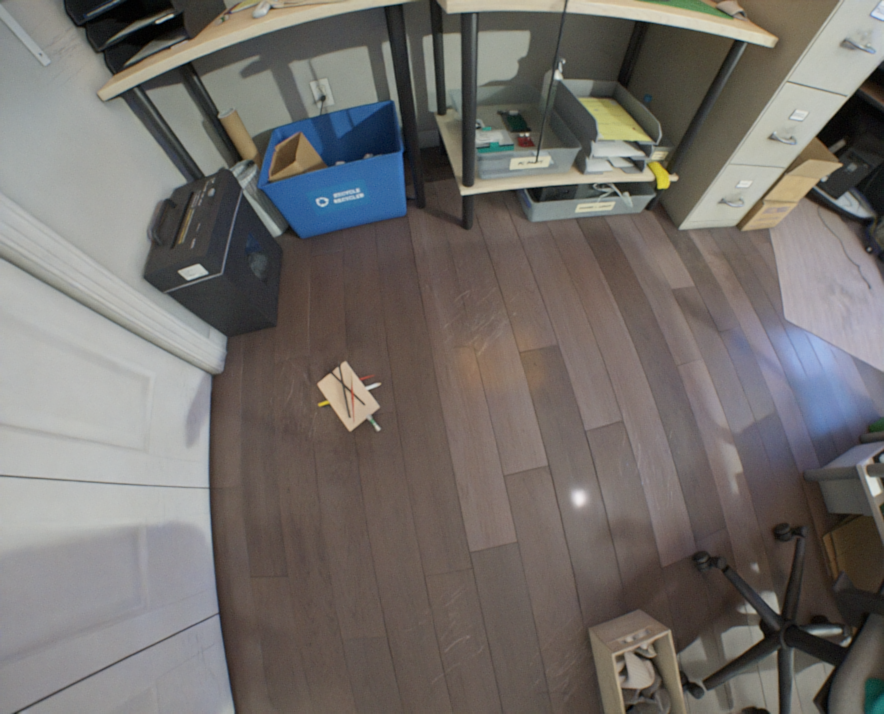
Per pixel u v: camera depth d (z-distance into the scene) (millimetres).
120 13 475
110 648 353
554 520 766
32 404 357
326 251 1131
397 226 1161
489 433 864
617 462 813
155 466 622
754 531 692
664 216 1164
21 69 303
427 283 1056
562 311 1000
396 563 737
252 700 567
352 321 1011
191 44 491
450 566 731
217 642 603
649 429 843
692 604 637
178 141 695
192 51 481
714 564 613
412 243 1125
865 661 233
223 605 675
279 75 911
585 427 857
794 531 623
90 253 492
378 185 1006
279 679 598
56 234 400
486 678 606
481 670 616
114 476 498
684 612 631
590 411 874
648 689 505
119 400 559
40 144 361
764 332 944
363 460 845
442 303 1024
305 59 887
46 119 365
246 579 709
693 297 1009
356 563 736
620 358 932
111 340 559
